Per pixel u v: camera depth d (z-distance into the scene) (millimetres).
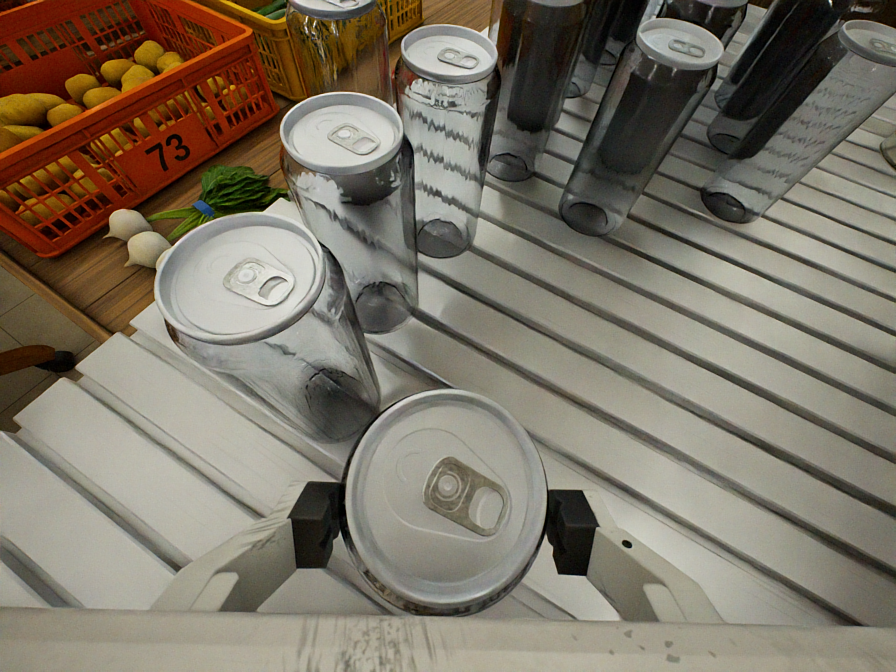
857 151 468
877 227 402
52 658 57
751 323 328
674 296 335
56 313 1146
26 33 670
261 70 726
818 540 259
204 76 642
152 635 61
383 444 108
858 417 293
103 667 56
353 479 100
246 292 127
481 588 93
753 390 305
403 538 97
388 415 108
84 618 63
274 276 132
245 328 122
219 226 139
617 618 218
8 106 631
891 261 379
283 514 98
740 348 314
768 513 254
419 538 98
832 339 329
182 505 228
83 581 207
